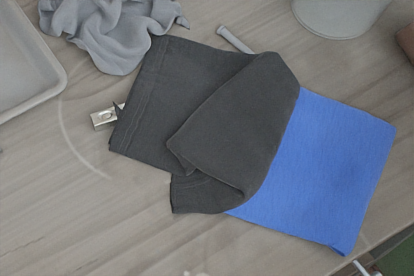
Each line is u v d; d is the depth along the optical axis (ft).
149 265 2.423
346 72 2.770
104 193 2.531
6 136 2.619
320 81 2.750
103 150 2.603
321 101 2.650
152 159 2.571
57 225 2.476
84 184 2.544
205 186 2.509
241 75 2.607
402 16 2.886
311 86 2.740
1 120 2.537
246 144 2.521
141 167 2.578
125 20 2.801
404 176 2.589
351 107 2.633
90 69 2.751
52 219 2.485
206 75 2.724
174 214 2.504
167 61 2.718
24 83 2.706
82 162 2.581
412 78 2.764
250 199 2.491
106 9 2.722
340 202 2.471
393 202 2.545
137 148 2.582
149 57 2.739
